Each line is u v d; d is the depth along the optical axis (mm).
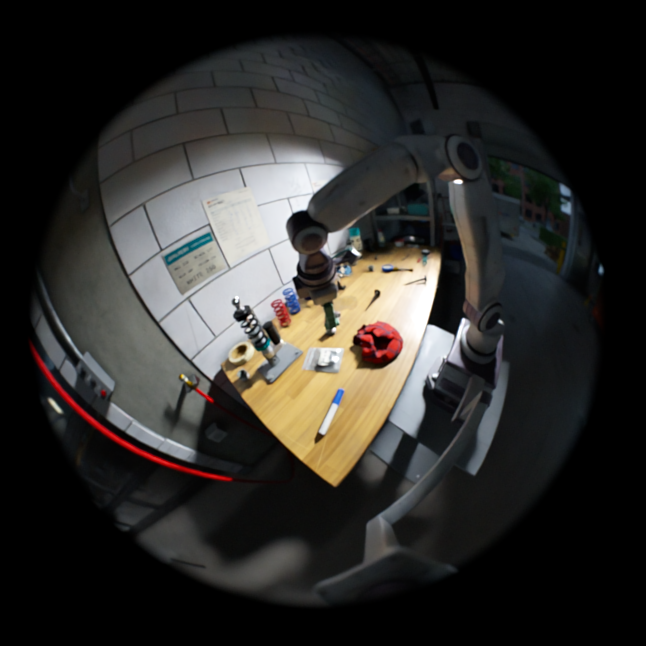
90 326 168
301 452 297
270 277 718
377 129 993
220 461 670
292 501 649
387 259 979
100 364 203
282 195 621
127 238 231
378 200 154
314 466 265
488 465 370
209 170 350
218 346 603
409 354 426
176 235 370
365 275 869
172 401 461
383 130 1091
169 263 382
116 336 266
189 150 247
